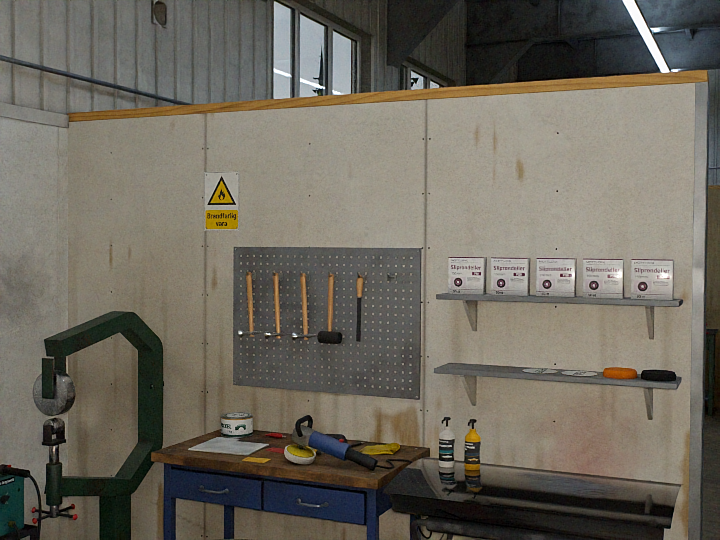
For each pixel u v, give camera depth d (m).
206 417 4.632
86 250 4.923
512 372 3.780
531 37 11.289
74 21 5.020
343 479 3.636
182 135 4.655
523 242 3.947
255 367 4.489
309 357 4.366
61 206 4.925
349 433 4.306
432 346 4.128
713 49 12.945
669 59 13.189
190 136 4.635
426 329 4.138
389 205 4.199
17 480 4.038
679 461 3.705
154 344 4.614
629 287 3.770
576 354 3.865
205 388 4.630
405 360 4.165
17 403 4.655
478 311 4.036
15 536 4.006
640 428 3.764
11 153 4.590
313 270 4.348
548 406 3.918
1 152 4.529
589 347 3.842
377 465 3.708
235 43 6.560
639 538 3.096
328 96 4.309
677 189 3.686
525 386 3.957
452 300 4.084
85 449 4.955
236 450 4.026
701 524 3.728
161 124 4.706
